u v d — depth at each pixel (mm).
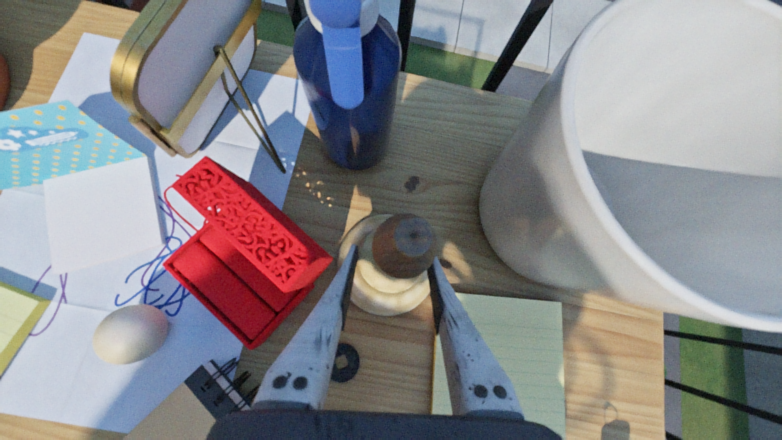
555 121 127
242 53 239
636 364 247
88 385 211
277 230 167
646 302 133
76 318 219
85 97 255
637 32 164
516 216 181
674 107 200
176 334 222
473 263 253
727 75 173
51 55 260
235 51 208
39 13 268
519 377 230
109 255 225
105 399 210
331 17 87
